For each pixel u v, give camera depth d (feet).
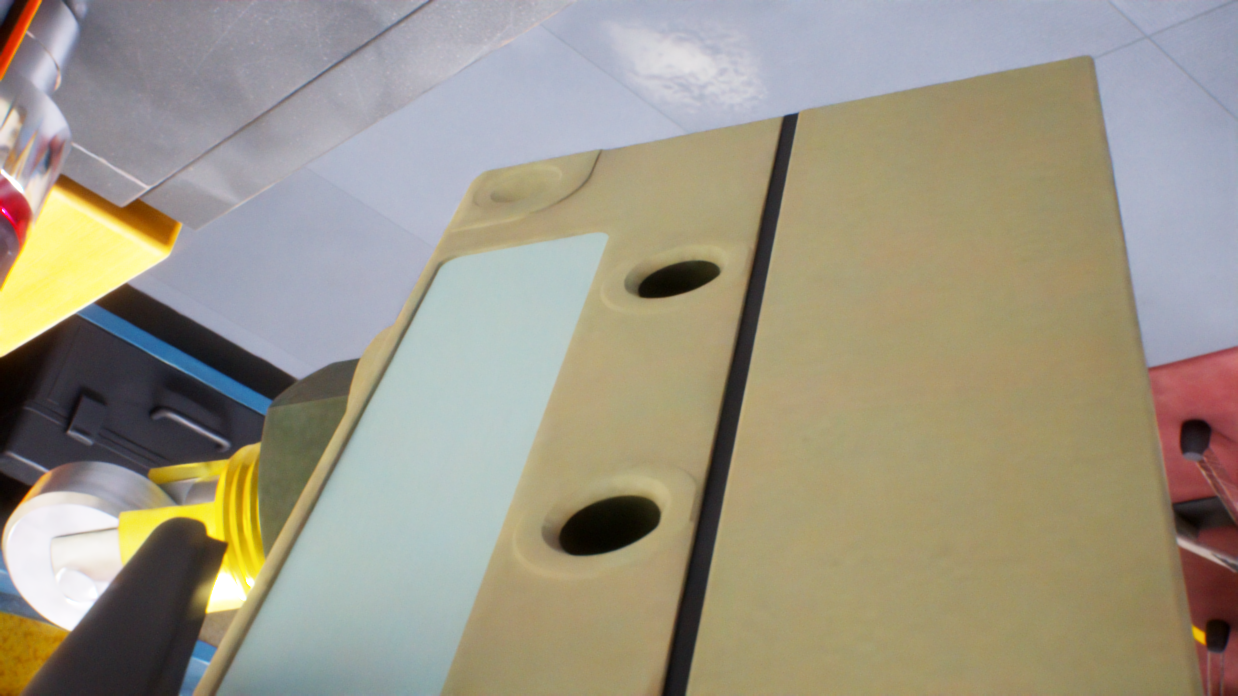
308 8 1.121
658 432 0.304
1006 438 0.274
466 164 6.936
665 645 0.253
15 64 1.153
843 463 0.280
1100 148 0.352
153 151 1.334
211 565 0.249
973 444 0.275
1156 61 5.396
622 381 0.323
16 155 1.120
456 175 7.028
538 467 0.305
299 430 0.366
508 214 0.405
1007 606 0.239
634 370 0.326
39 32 1.168
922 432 0.282
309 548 0.304
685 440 0.299
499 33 1.114
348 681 0.268
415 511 0.305
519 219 0.402
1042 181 0.347
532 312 0.360
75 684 0.216
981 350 0.298
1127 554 0.242
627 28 5.924
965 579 0.247
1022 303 0.308
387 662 0.269
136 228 1.475
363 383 0.353
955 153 0.369
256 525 0.379
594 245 0.381
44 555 0.403
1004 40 5.491
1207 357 6.752
